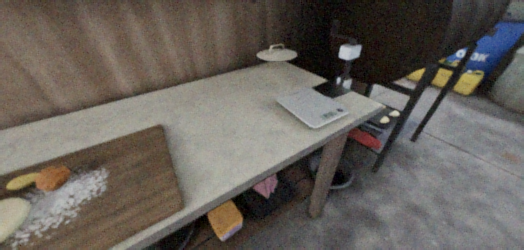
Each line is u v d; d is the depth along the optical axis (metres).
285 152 0.490
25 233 0.327
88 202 0.371
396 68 0.919
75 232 0.326
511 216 1.121
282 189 1.065
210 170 0.449
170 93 0.778
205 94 0.762
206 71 0.901
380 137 1.427
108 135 0.567
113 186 0.399
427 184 1.310
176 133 0.565
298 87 0.790
